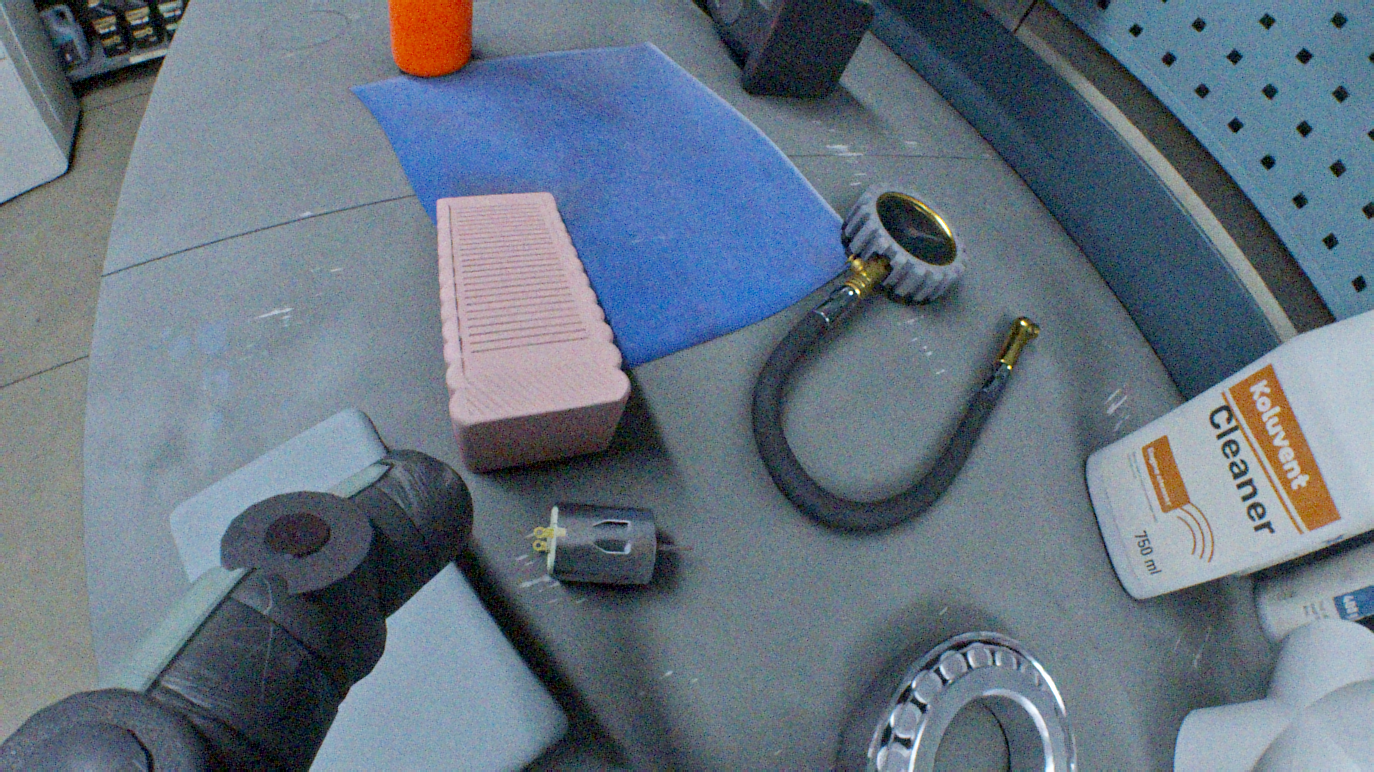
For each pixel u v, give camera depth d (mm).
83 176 997
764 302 247
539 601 156
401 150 229
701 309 233
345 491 60
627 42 343
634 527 153
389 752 97
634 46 341
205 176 188
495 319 162
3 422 666
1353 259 213
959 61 458
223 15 249
